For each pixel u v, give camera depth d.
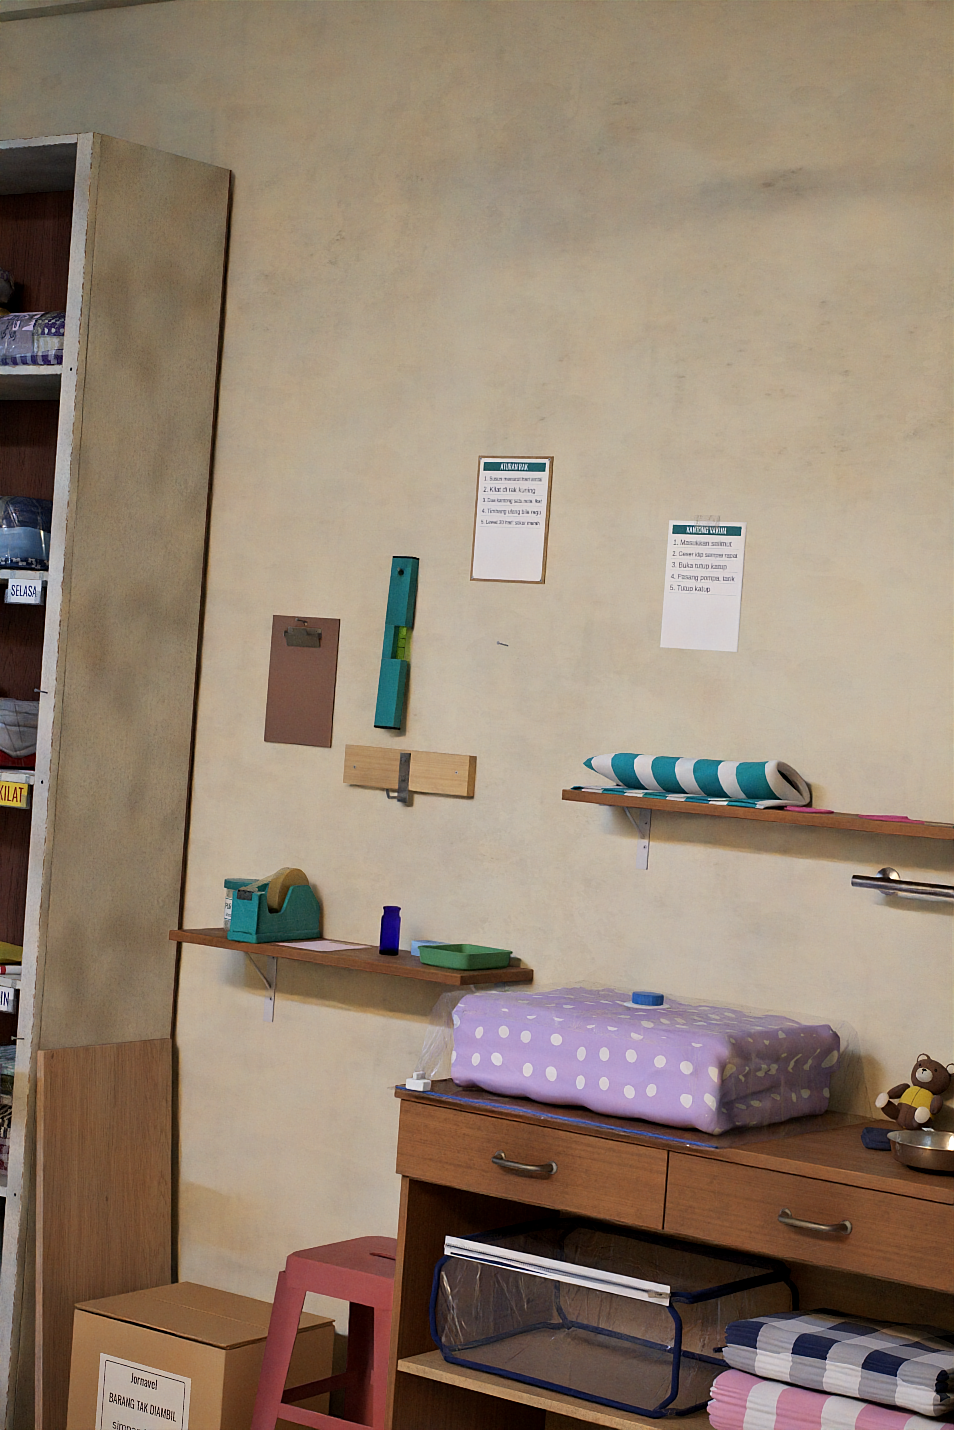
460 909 4.761
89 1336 4.777
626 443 4.581
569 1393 4.107
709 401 4.485
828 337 4.354
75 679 4.876
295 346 5.027
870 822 4.115
